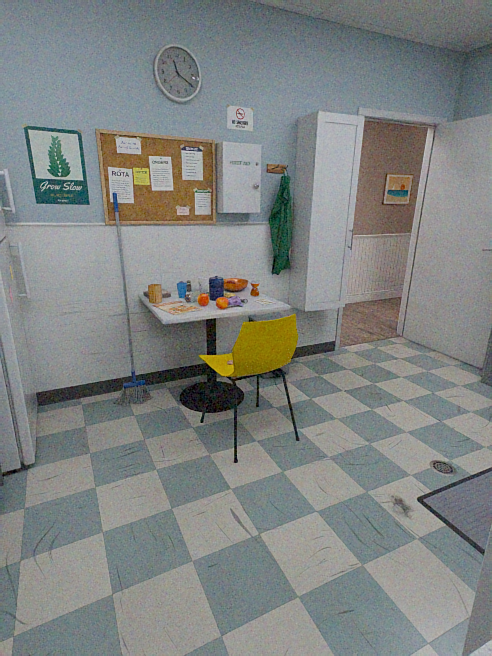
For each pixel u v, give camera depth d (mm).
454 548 1667
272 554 1614
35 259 2467
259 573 1534
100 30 2288
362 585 1498
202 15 2493
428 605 1436
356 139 2939
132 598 1438
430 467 2159
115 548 1635
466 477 2088
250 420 2577
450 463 2197
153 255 2778
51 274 2529
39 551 1624
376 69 3136
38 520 1774
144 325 2897
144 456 2206
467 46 3340
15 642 1307
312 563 1579
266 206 3055
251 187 2818
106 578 1511
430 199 3696
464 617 1402
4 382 1902
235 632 1332
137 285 2789
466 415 2693
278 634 1329
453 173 3459
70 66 2273
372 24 2916
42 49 2200
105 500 1887
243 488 1972
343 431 2473
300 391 2980
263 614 1390
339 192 3017
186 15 2455
